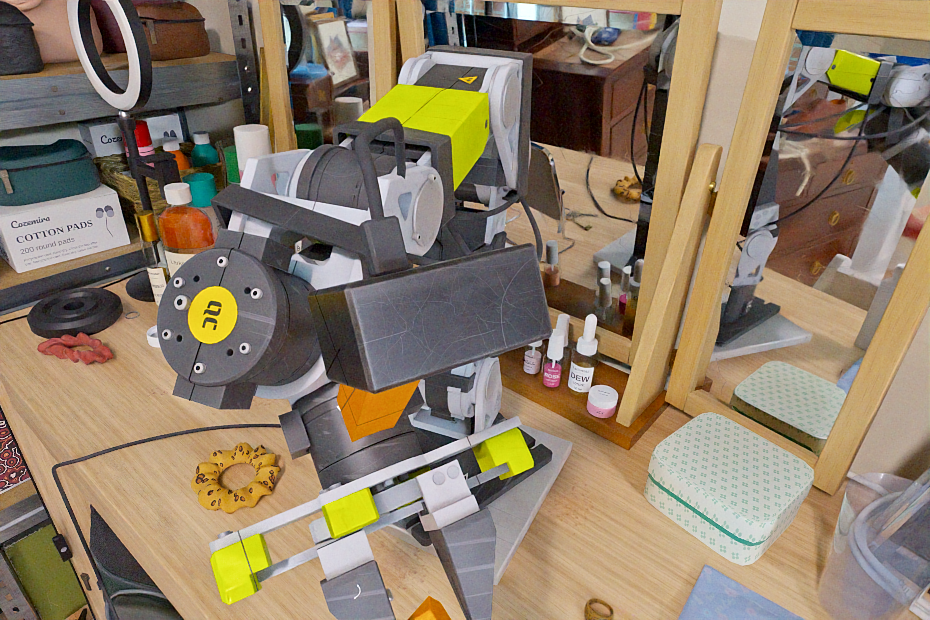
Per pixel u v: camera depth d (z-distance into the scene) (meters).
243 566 0.261
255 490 0.595
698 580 0.536
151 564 0.640
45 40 0.970
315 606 0.507
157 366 0.798
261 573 0.278
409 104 0.384
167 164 0.829
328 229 0.267
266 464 0.630
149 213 0.810
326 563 0.269
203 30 1.109
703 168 0.589
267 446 0.673
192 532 0.569
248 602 0.508
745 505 0.542
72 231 1.020
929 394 0.611
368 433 0.286
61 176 0.997
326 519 0.272
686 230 0.610
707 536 0.569
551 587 0.530
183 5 1.078
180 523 0.577
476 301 0.182
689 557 0.562
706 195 0.607
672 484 0.581
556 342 0.715
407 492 0.296
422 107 0.380
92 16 1.018
